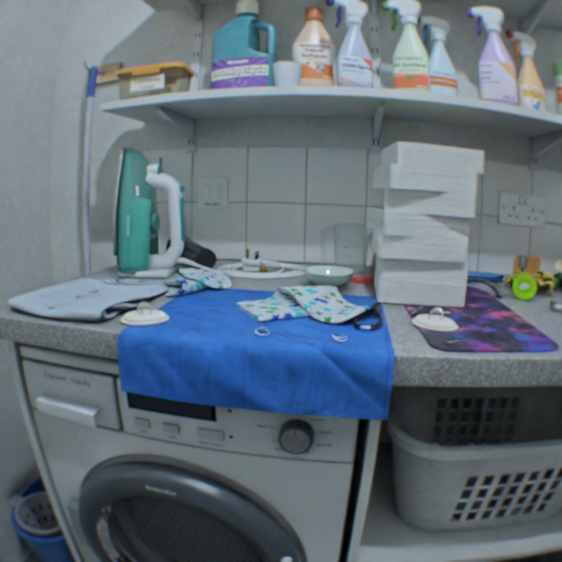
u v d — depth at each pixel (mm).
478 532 699
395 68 808
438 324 586
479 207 1021
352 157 1045
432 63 864
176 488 606
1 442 965
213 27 1019
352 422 574
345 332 583
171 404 610
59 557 851
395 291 729
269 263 1003
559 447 589
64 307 599
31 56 957
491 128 939
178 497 605
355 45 782
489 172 996
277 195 1095
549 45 878
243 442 607
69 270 1242
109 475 634
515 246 1025
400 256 708
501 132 971
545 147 867
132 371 546
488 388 945
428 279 719
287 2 976
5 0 753
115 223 874
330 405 512
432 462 653
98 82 1082
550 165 964
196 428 614
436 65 861
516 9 807
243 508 608
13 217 1033
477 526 703
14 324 585
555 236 998
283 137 1065
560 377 475
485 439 1088
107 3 1035
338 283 821
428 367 500
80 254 1224
